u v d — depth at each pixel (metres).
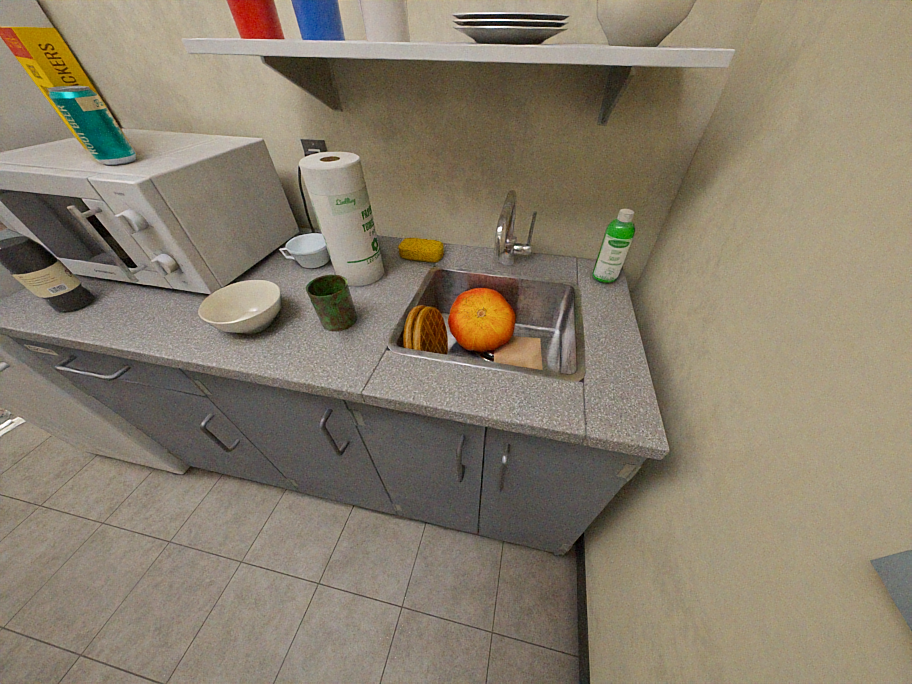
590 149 0.764
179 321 0.709
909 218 0.288
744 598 0.404
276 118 0.863
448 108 0.766
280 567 1.123
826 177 0.379
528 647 0.983
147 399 0.876
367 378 0.598
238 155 0.768
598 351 0.657
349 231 0.714
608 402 0.565
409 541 1.185
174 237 0.659
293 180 0.976
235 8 0.562
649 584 0.636
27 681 0.922
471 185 0.878
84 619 1.019
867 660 0.270
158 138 0.812
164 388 0.805
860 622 0.279
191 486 1.320
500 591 1.082
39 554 1.144
